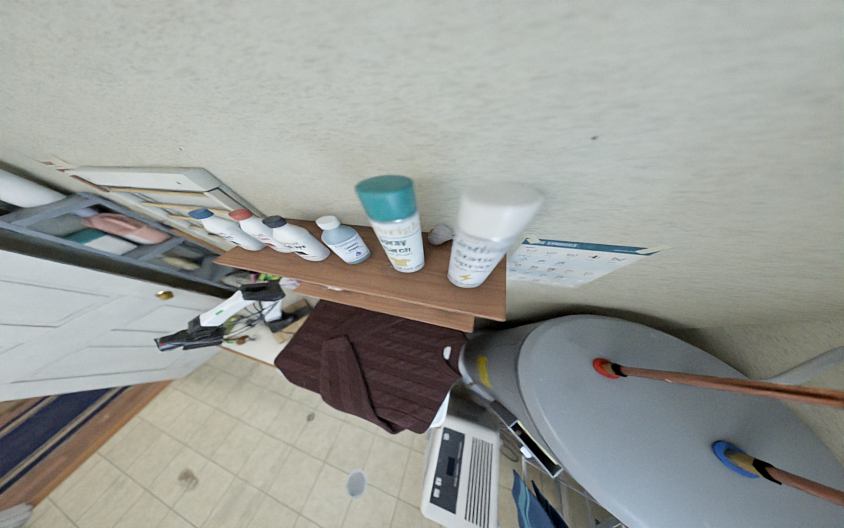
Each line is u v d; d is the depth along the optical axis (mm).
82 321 922
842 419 362
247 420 1253
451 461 736
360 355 694
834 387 376
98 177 516
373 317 789
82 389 1048
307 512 957
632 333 489
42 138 476
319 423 1211
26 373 869
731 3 121
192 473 1092
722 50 137
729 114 165
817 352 402
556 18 141
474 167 269
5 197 683
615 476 323
